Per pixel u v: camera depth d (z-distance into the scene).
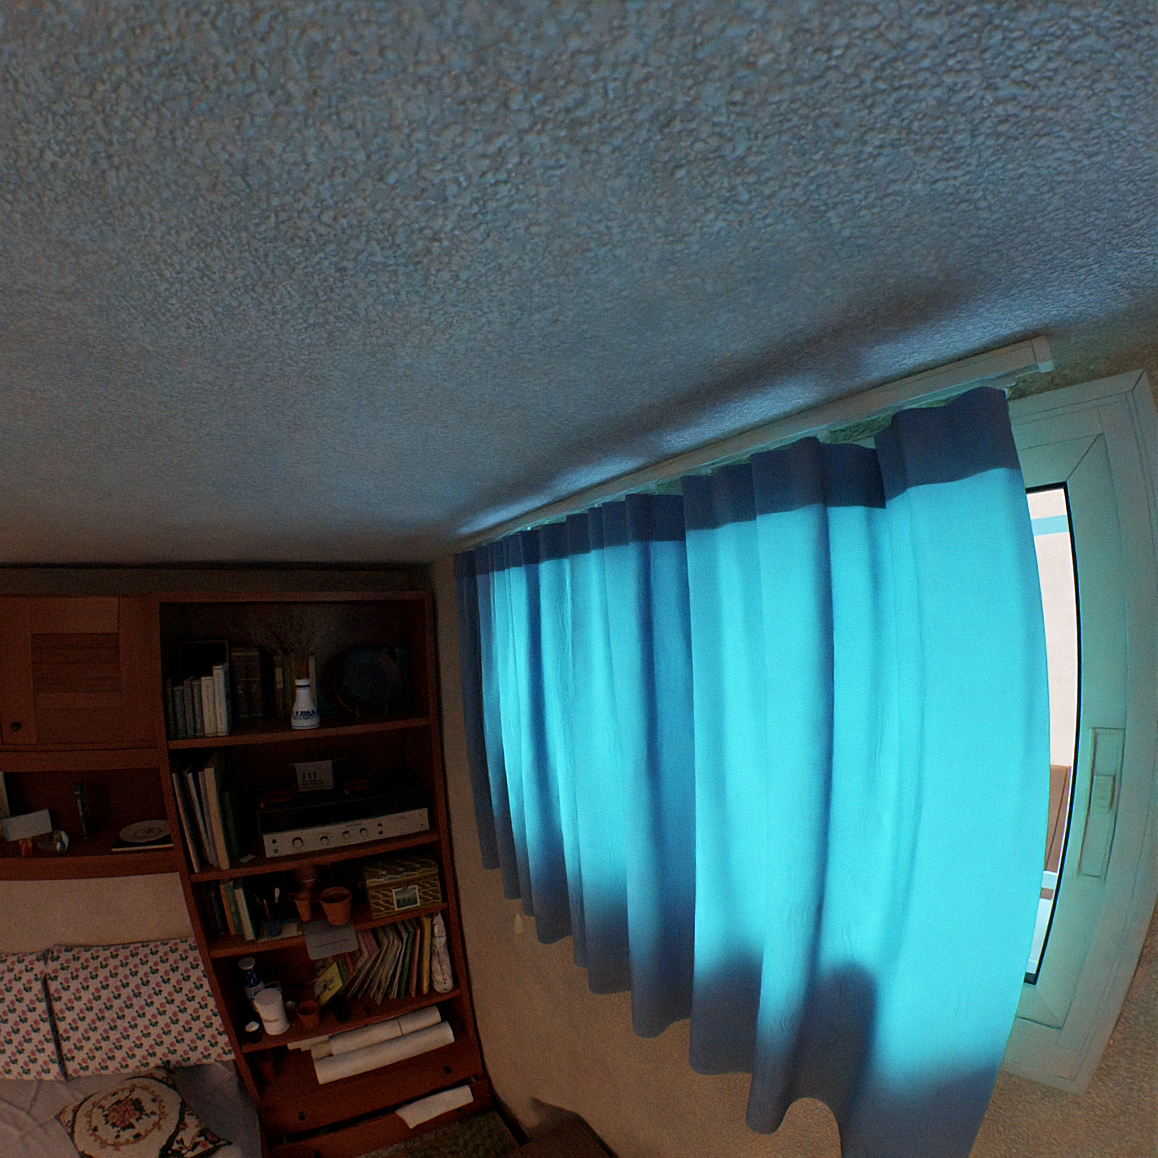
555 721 0.744
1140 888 0.203
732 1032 0.448
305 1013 1.169
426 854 1.503
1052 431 0.290
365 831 1.343
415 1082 1.237
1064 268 0.175
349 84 0.109
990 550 0.269
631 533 0.578
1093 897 0.237
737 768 0.478
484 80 0.116
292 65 0.096
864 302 0.244
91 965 0.926
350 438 0.440
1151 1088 0.129
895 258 0.201
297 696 1.317
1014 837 0.249
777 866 0.384
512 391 0.371
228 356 0.263
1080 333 0.230
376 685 1.573
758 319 0.272
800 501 0.396
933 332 0.266
